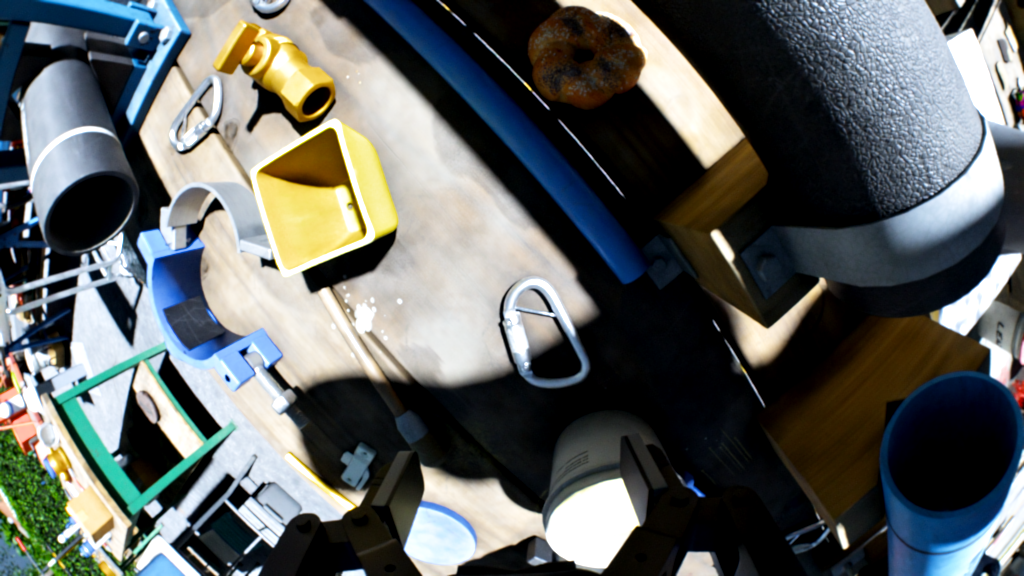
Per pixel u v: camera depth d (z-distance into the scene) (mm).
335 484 407
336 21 273
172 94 307
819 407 254
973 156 57
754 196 161
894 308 106
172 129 307
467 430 357
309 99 282
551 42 240
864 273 111
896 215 86
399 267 323
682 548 87
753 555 62
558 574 73
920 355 186
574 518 293
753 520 73
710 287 248
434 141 293
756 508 77
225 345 337
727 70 115
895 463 164
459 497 383
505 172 292
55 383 1420
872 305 118
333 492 402
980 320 855
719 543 82
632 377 322
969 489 122
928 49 53
